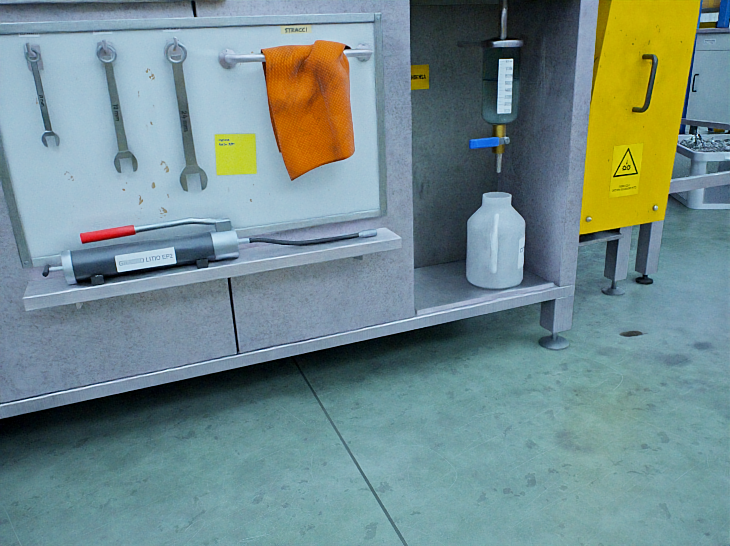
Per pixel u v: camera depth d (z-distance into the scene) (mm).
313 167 1143
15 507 1137
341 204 1259
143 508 1123
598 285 2034
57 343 1146
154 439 1323
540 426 1311
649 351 1600
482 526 1048
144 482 1191
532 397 1418
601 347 1631
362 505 1108
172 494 1155
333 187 1241
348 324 1370
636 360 1559
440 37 1547
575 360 1571
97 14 1003
